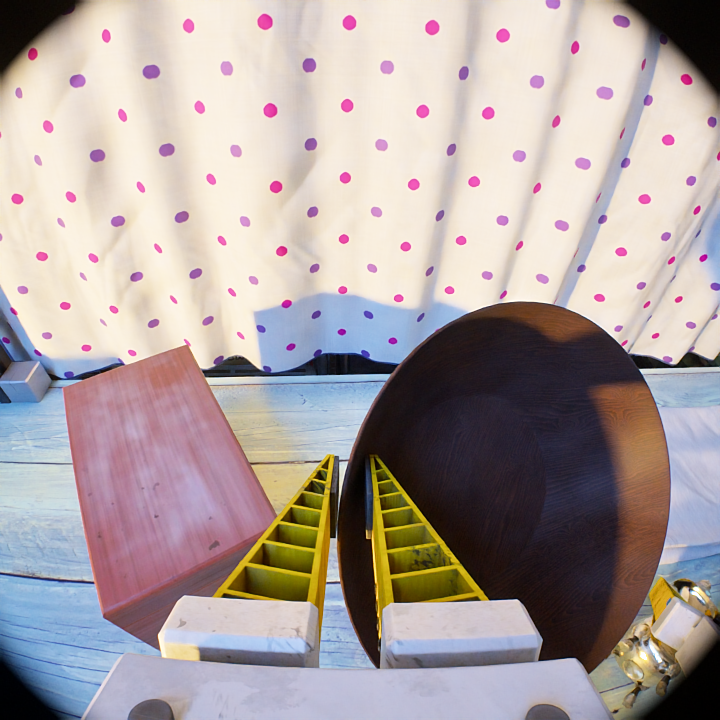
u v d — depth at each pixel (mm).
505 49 290
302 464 394
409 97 305
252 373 935
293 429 426
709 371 518
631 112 313
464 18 264
